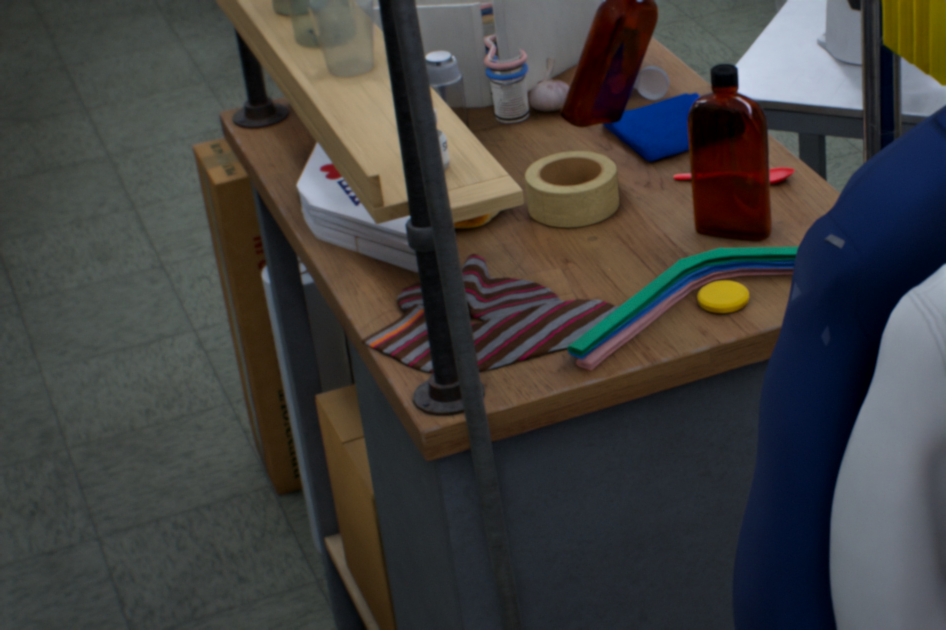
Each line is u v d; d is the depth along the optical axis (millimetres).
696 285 2289
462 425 2089
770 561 1292
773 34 3272
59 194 4624
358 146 2055
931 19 1399
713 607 2393
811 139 3542
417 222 2007
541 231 2429
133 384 3890
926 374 1150
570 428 2187
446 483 2150
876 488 1185
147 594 3322
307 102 2185
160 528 3478
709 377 2236
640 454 2244
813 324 1222
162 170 4698
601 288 2302
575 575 2282
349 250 2418
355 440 2771
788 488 1265
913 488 1184
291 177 2598
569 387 2127
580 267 2347
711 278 2301
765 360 2259
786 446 1256
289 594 3298
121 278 4260
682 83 2773
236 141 2709
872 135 1605
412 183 1985
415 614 2508
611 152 2602
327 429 2850
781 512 1274
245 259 3308
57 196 4615
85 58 5311
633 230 2417
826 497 1262
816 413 1240
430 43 2703
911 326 1142
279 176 2603
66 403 3846
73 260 4343
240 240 3289
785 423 1254
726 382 2250
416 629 2531
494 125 2695
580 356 2154
